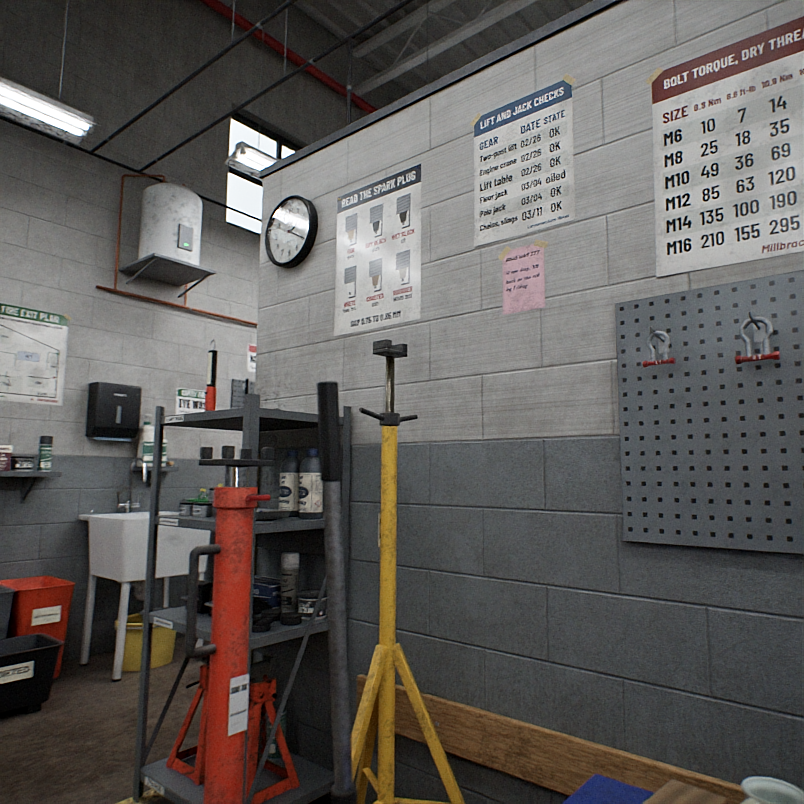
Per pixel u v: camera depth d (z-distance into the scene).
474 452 1.882
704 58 1.555
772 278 1.389
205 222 4.601
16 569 3.475
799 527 1.309
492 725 1.721
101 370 3.925
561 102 1.809
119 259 4.070
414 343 2.082
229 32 4.904
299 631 1.974
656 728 1.469
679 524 1.464
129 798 2.103
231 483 1.428
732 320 1.434
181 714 2.845
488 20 4.975
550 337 1.755
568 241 1.749
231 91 4.876
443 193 2.067
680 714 1.439
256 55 5.100
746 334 1.412
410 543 2.006
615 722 1.532
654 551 1.513
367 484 2.156
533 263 1.814
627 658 1.529
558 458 1.702
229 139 4.826
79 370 3.821
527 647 1.704
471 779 1.775
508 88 1.938
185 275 4.144
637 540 1.523
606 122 1.711
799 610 1.311
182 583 4.242
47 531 3.612
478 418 1.885
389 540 1.799
